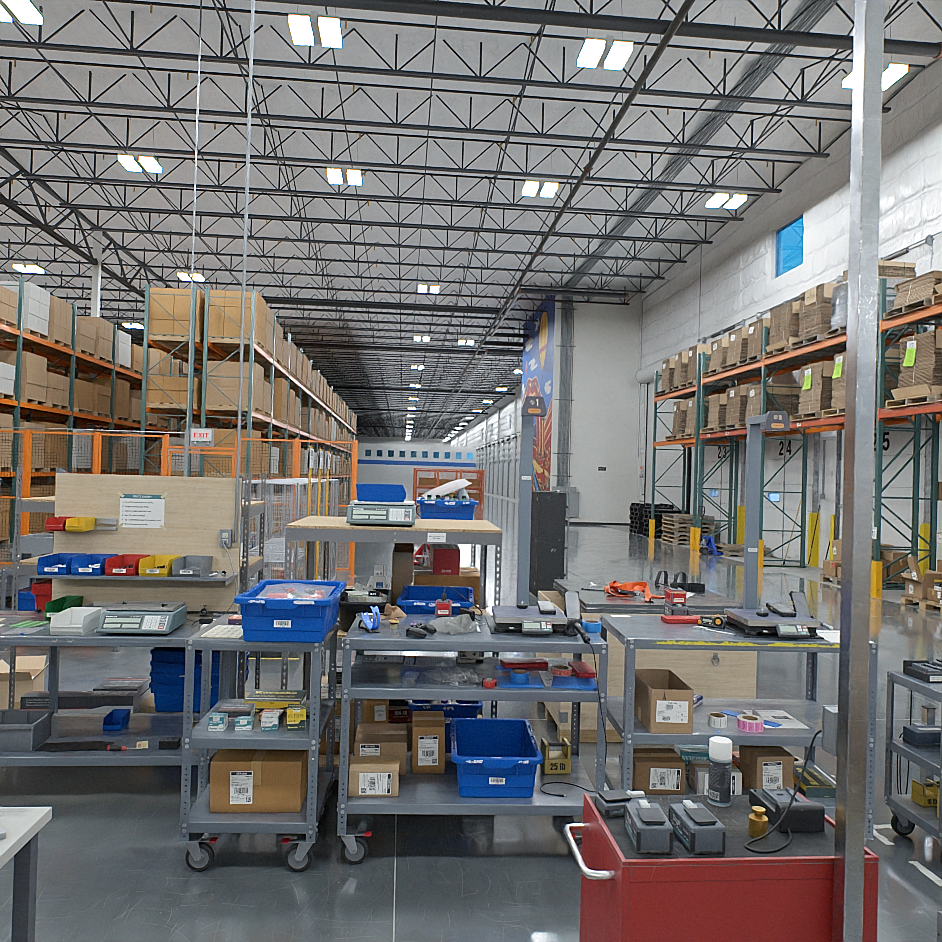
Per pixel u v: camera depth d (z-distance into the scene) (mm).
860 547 1866
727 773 2239
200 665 5219
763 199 20191
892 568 13752
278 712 3625
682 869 1892
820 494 17076
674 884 1891
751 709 4049
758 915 1910
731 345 18669
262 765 3546
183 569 4631
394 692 3556
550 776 3928
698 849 1941
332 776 4027
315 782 3462
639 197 20472
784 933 1916
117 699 5133
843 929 1856
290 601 3391
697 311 24597
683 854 1942
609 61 11846
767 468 19604
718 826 1954
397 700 4980
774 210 19580
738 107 15365
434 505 5314
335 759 4334
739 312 21478
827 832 2088
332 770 4027
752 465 4128
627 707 3609
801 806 2088
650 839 1938
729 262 22190
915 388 11740
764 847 1992
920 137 14050
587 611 5331
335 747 4409
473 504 5329
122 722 4577
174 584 4929
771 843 2015
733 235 22022
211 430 13177
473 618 4066
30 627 4341
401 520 4336
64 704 5091
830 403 14670
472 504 5327
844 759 1872
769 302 19687
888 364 13402
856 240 1887
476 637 3653
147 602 4490
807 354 15786
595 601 5431
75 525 4816
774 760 3748
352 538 4278
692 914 1895
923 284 11862
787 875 1917
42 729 4317
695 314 24748
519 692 3583
